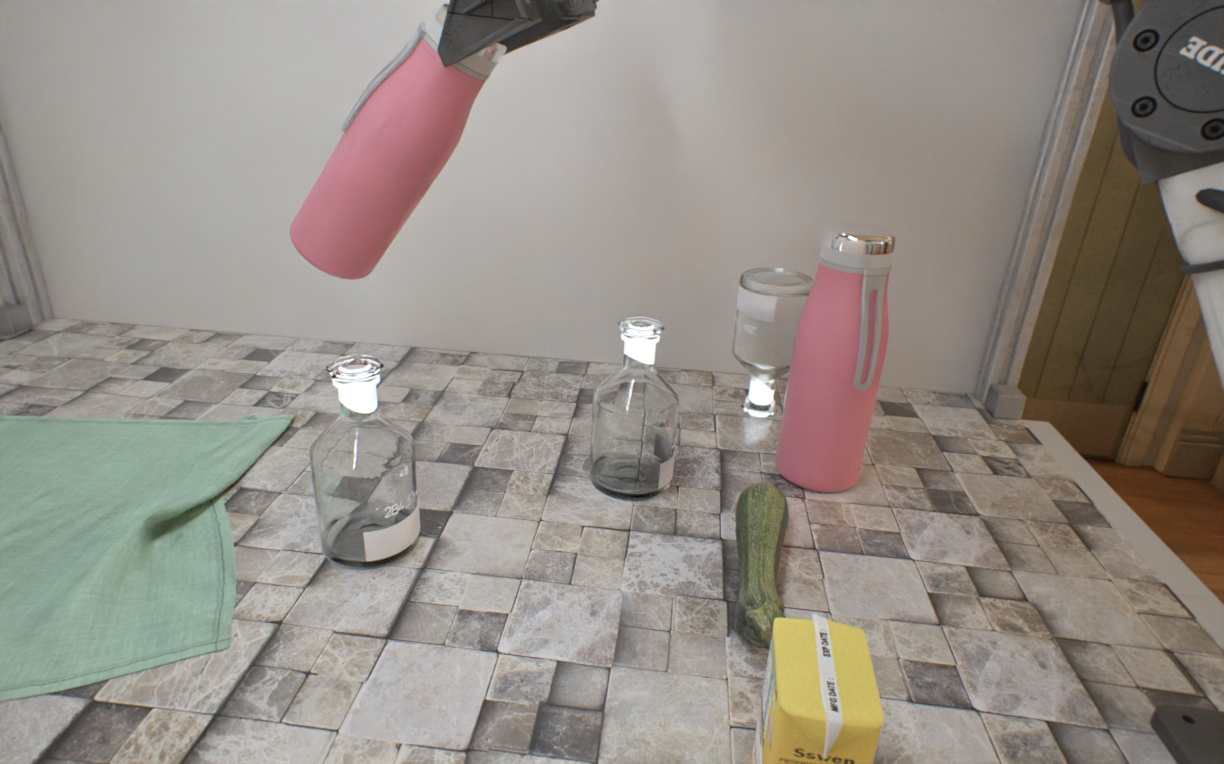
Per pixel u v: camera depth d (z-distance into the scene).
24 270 0.897
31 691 0.425
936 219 0.774
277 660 0.452
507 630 0.482
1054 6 0.688
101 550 0.536
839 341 0.586
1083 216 2.186
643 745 0.407
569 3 0.468
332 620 0.484
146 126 0.834
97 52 0.808
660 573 0.539
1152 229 2.176
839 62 0.727
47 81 0.827
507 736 0.409
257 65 0.793
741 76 0.742
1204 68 0.272
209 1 0.773
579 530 0.582
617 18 0.734
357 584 0.516
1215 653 0.491
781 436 0.656
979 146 0.742
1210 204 0.287
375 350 0.890
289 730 0.408
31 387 0.769
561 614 0.497
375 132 0.530
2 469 0.627
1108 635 0.500
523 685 0.442
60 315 0.944
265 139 0.824
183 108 0.821
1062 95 0.705
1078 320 2.305
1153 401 2.352
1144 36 0.281
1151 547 0.597
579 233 0.824
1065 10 0.688
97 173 0.863
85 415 0.719
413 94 0.518
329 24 0.768
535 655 0.463
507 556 0.550
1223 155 0.284
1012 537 0.596
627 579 0.532
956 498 0.645
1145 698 0.453
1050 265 0.750
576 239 0.828
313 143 0.819
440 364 0.860
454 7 0.484
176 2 0.778
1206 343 2.267
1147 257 2.208
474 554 0.551
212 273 0.896
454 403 0.772
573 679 0.447
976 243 0.779
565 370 0.858
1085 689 0.457
